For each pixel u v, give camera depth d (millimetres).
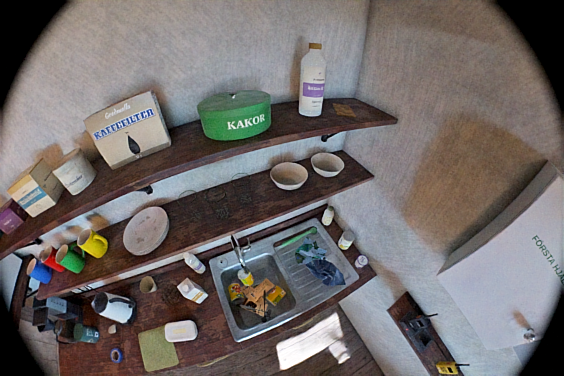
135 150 313
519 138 178
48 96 167
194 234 517
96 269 392
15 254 248
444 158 406
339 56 489
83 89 226
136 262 434
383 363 1001
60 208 223
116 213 512
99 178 288
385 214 731
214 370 1090
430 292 557
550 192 94
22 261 271
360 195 856
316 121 433
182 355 590
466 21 157
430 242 532
